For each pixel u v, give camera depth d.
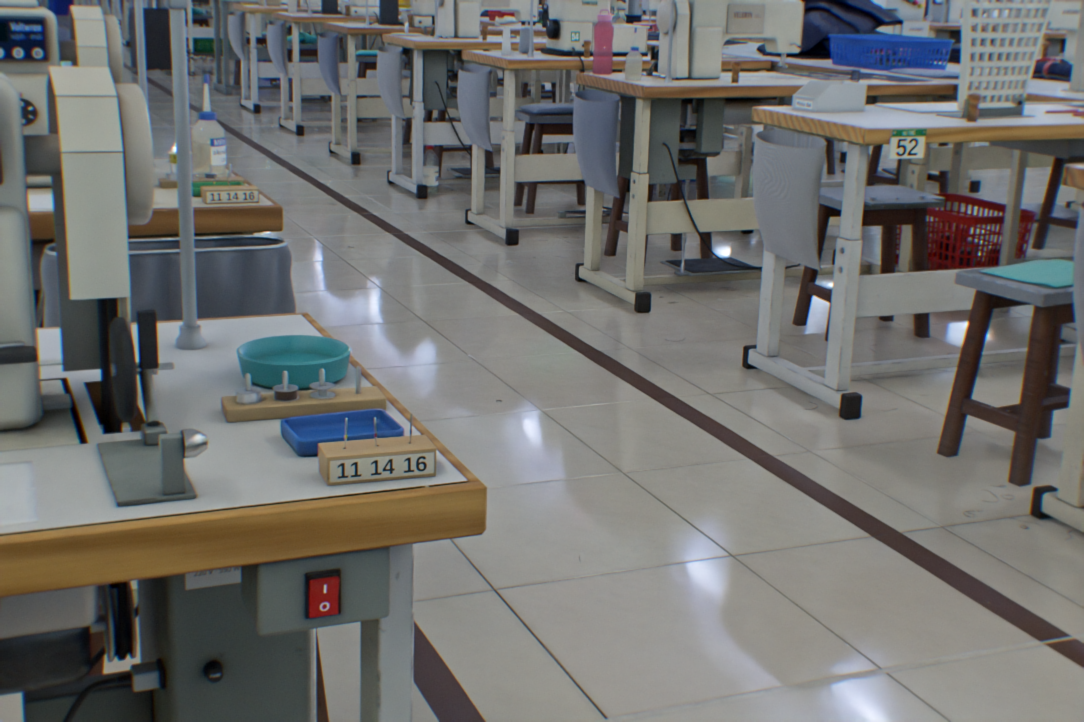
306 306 4.740
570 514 3.009
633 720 2.195
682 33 4.819
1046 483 3.290
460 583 2.658
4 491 0.982
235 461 1.059
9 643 1.202
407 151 8.434
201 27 15.077
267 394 1.183
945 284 3.809
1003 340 4.578
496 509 3.023
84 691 1.205
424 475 1.037
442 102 6.999
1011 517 3.076
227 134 9.206
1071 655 2.458
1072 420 2.957
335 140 8.385
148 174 1.094
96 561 0.932
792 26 4.994
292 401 1.166
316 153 8.466
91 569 0.933
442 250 5.741
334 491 1.005
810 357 4.305
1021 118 3.837
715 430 3.590
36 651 1.211
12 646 1.204
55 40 2.192
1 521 0.930
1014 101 3.875
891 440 3.557
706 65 4.893
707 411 3.744
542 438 3.488
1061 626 2.567
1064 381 4.130
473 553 2.794
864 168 3.600
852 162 3.610
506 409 3.707
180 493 0.982
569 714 2.206
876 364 4.043
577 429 3.564
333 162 8.117
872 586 2.705
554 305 4.866
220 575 1.191
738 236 6.244
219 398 1.209
